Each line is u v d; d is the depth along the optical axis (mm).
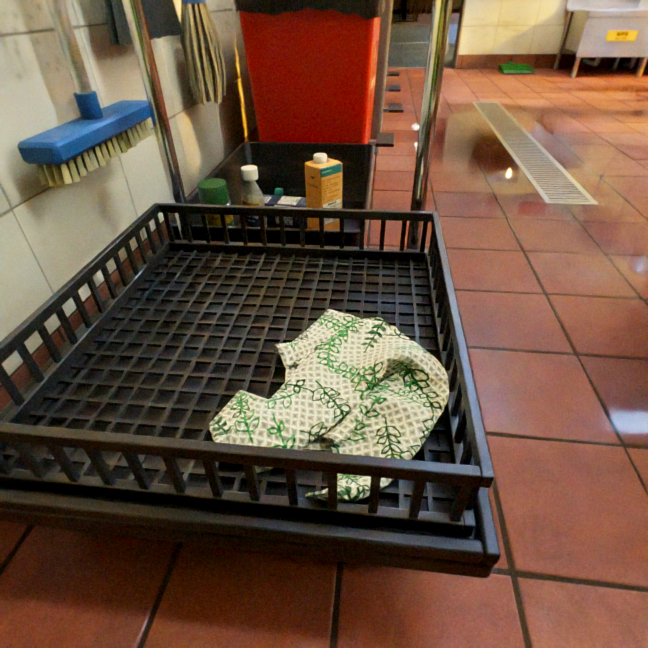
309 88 1263
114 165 856
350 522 390
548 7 3433
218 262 776
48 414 495
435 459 451
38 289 680
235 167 1274
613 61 3597
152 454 360
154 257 760
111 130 700
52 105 687
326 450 443
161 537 410
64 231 729
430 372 491
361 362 504
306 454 342
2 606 490
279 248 784
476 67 3738
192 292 699
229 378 538
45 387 520
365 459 338
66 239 735
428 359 498
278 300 675
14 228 629
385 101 2703
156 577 511
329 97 1270
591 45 3118
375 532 374
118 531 414
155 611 485
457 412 460
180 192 779
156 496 403
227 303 671
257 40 1205
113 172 854
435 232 656
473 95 2805
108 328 623
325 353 513
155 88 674
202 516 388
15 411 480
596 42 3104
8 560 532
